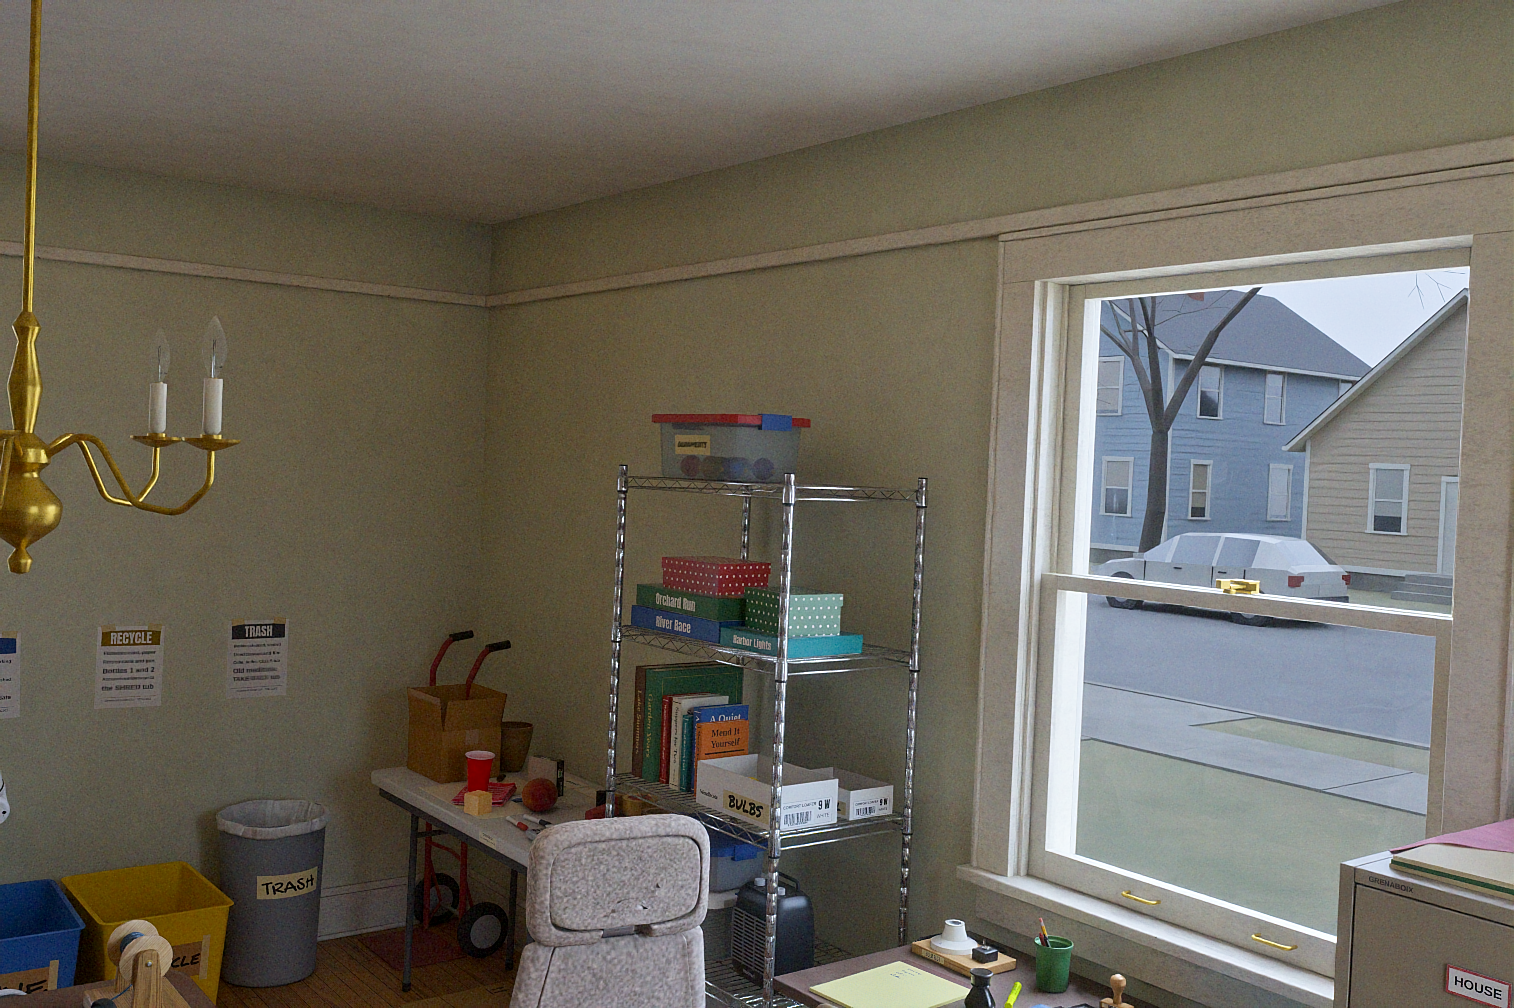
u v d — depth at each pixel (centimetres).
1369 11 262.5
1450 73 250.0
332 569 520.1
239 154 438.2
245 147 427.4
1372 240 259.0
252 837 468.8
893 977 299.9
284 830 470.8
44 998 269.7
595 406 486.5
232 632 499.0
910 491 359.3
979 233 338.3
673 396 447.7
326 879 523.9
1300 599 281.8
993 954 307.5
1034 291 324.7
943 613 349.0
